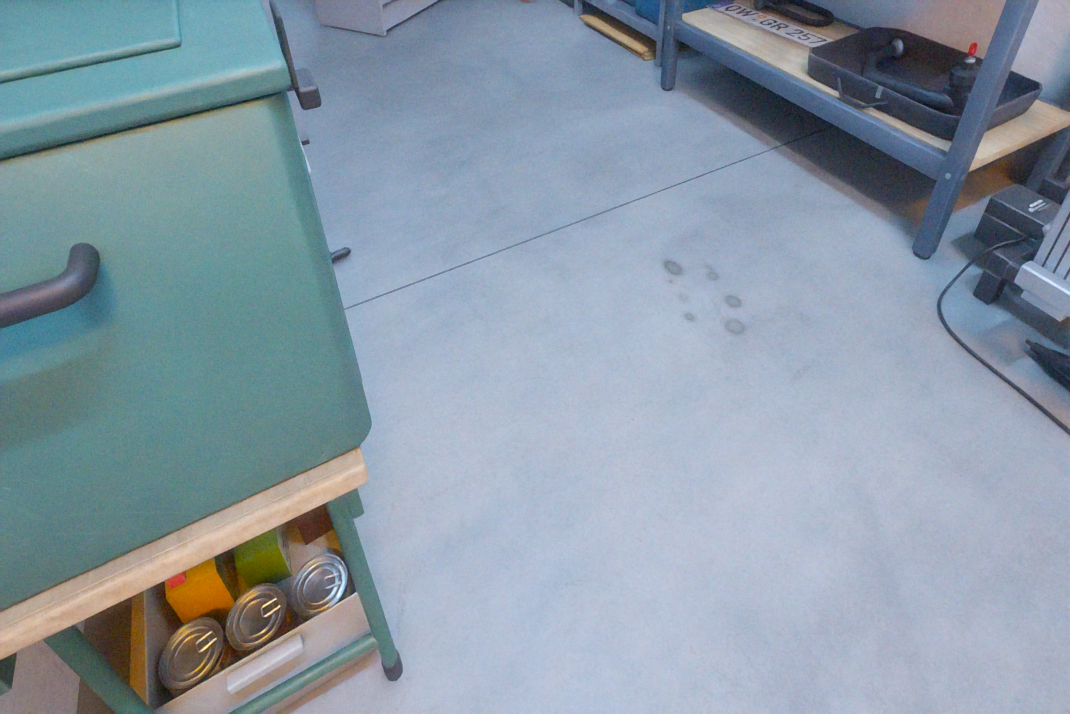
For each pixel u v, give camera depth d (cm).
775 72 165.9
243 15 38.2
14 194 29.9
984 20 161.0
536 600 88.1
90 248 32.4
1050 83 151.3
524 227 155.3
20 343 33.3
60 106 29.2
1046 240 99.8
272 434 44.5
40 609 41.2
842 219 153.1
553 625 85.5
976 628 83.3
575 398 114.7
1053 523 93.7
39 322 33.2
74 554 41.4
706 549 92.7
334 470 48.2
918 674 79.6
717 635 83.8
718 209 158.1
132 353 36.6
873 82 146.1
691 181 168.4
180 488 42.9
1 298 29.2
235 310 38.4
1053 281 98.6
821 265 140.3
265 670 70.4
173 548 44.1
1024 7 109.3
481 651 83.4
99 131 30.1
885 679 79.3
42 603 41.4
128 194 32.3
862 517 95.5
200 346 38.5
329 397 45.4
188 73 31.6
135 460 40.2
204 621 75.7
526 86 218.1
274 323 40.2
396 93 217.6
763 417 110.0
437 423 111.6
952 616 84.5
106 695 57.1
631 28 249.7
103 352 35.7
